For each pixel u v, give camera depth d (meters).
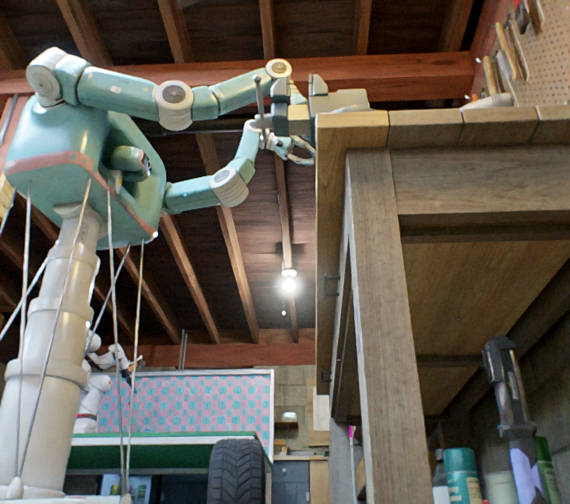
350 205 1.014
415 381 0.835
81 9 2.292
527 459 0.943
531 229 1.059
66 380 1.189
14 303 4.680
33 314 1.259
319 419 5.028
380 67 2.334
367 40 2.313
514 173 1.033
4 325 4.903
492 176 1.032
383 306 0.901
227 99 1.354
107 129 1.430
